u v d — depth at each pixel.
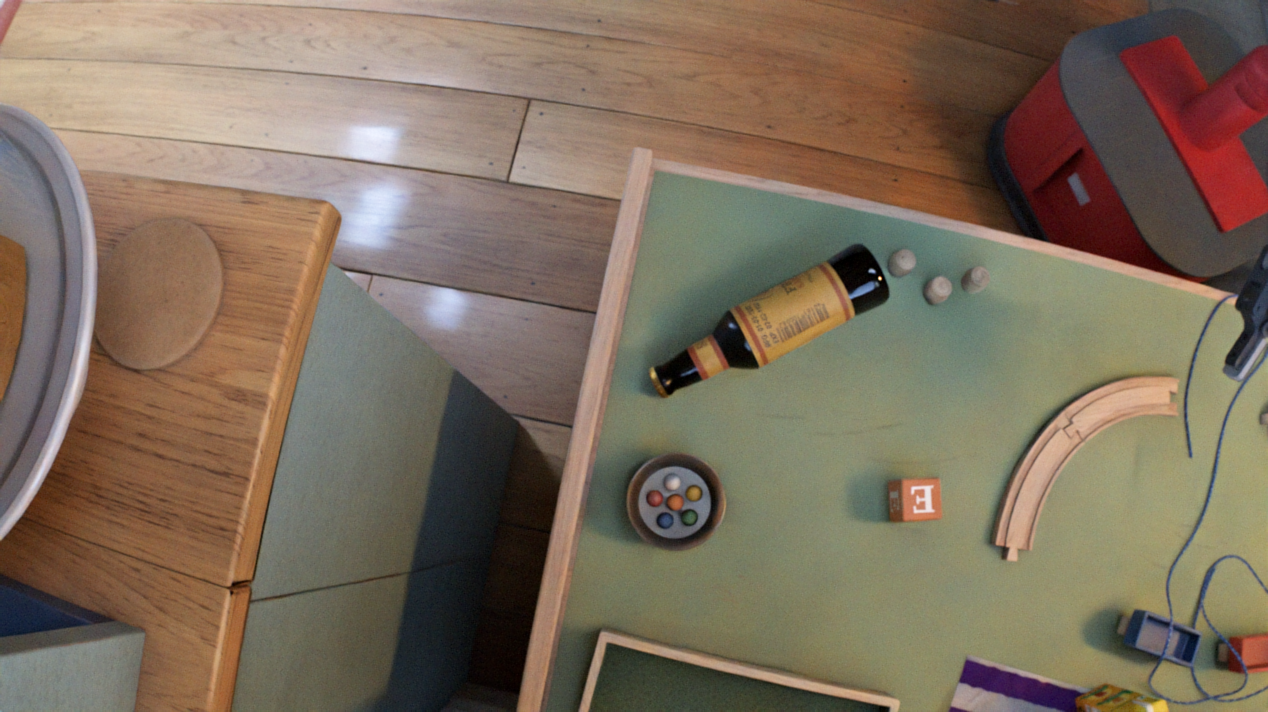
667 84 1.412
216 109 1.404
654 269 0.753
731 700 0.667
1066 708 0.670
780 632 0.687
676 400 0.729
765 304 0.682
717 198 0.768
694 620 0.689
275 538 0.470
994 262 0.759
